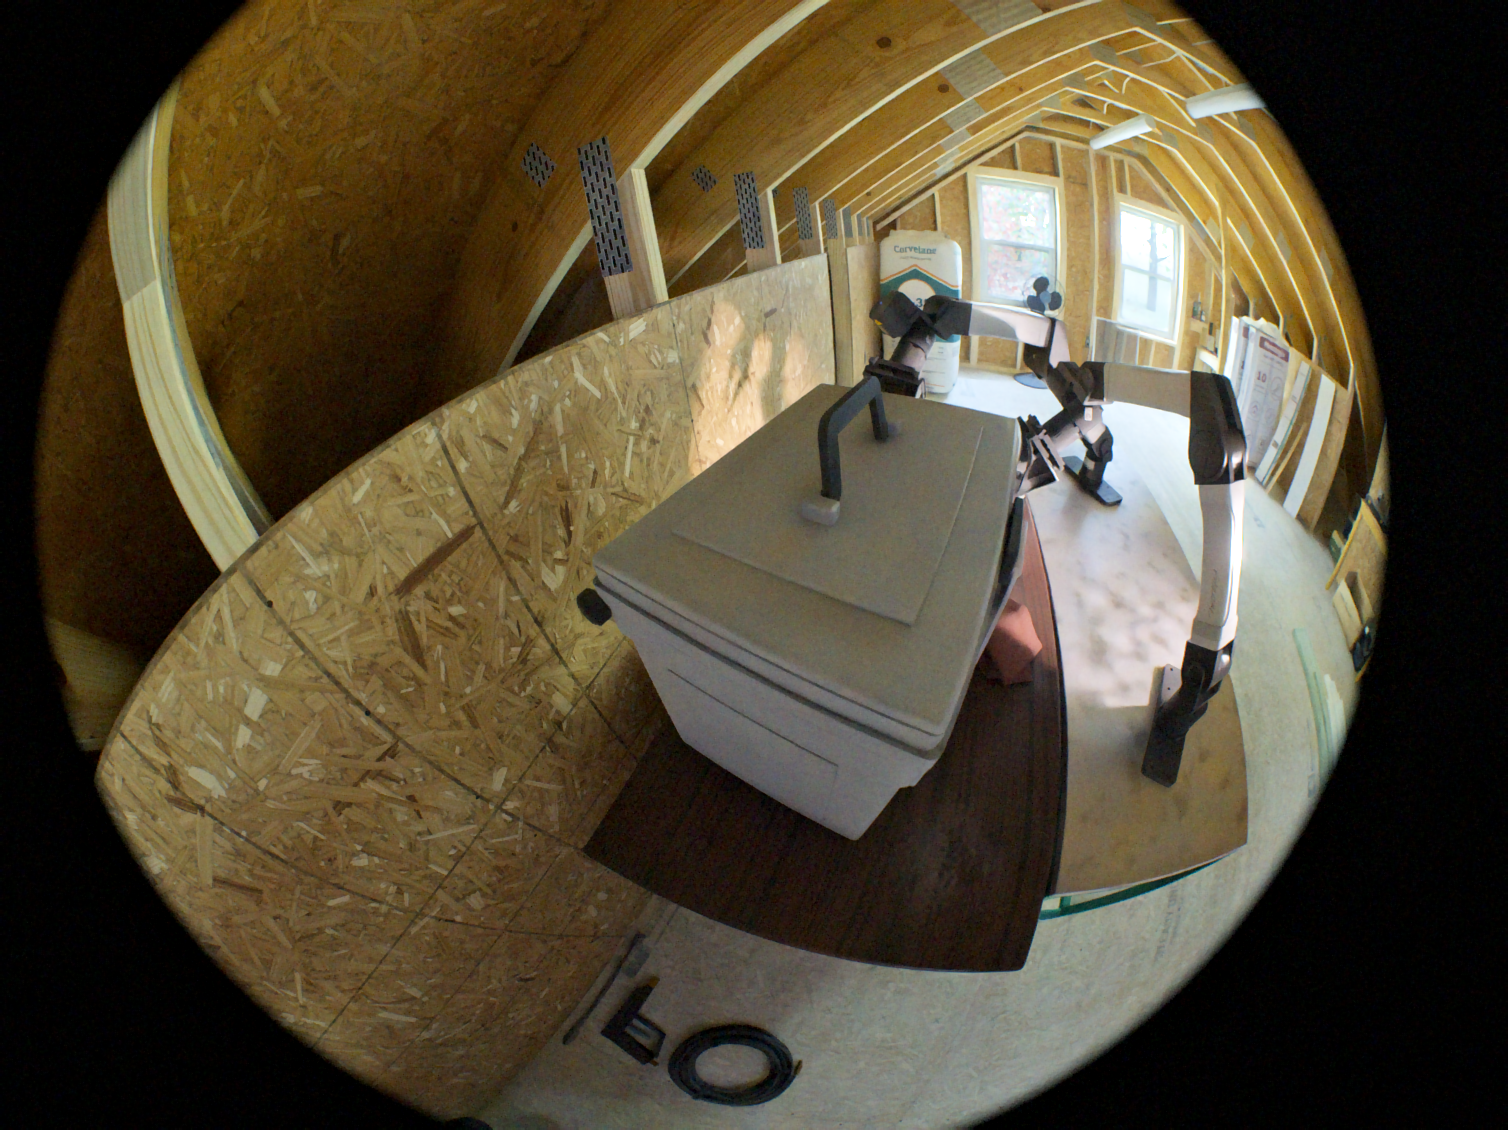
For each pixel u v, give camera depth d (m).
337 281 0.438
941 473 0.295
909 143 1.396
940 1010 0.329
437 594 0.322
